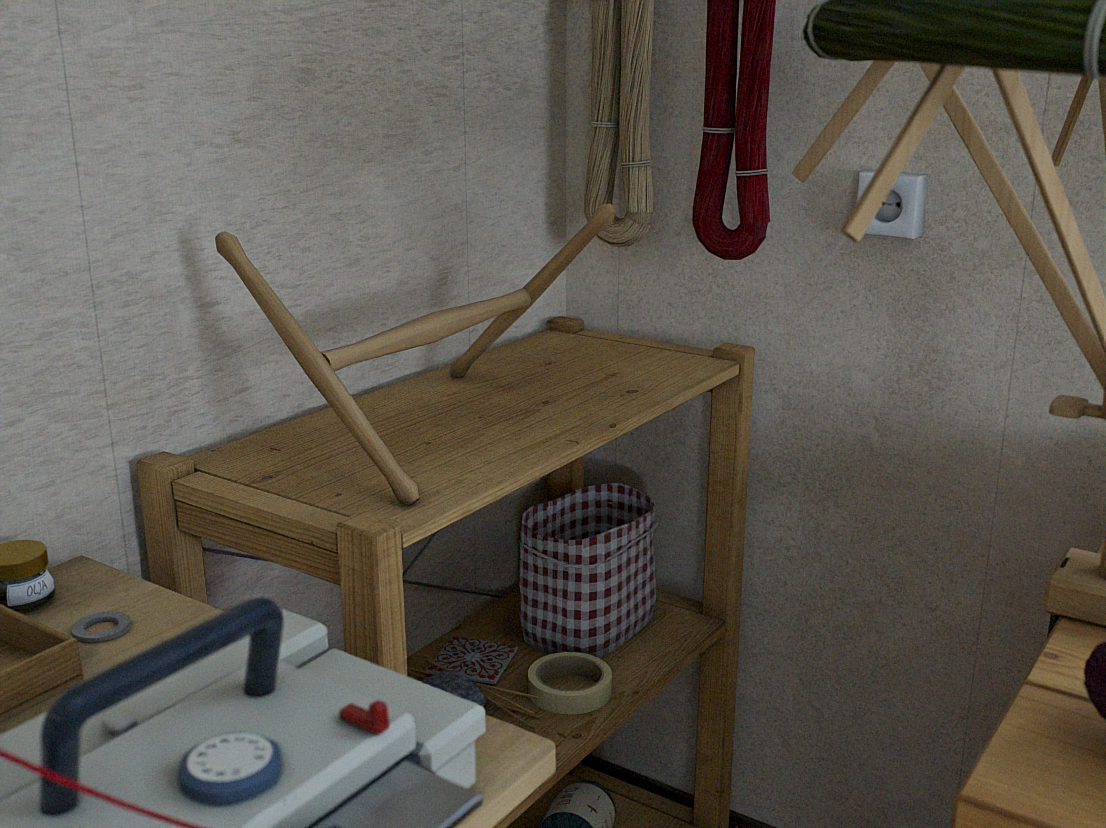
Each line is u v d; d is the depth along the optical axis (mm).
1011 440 1368
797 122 1413
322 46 1210
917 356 1405
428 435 1192
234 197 1151
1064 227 728
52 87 974
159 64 1054
